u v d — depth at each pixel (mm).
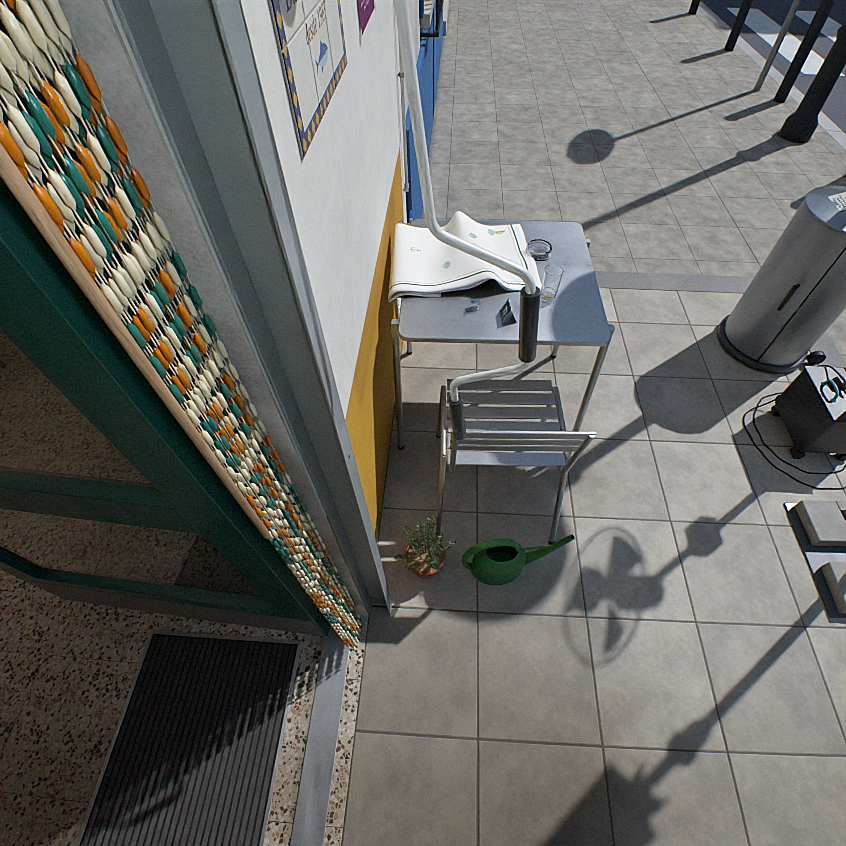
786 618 1707
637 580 1799
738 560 1838
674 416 2253
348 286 1181
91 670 1630
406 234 1835
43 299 454
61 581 1517
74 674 1623
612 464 2101
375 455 1754
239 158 468
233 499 878
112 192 397
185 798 1416
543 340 1523
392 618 1729
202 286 531
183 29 382
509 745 1495
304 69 753
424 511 1979
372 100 1392
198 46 392
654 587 1782
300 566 943
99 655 1659
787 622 1698
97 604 1764
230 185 491
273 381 682
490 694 1581
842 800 1389
